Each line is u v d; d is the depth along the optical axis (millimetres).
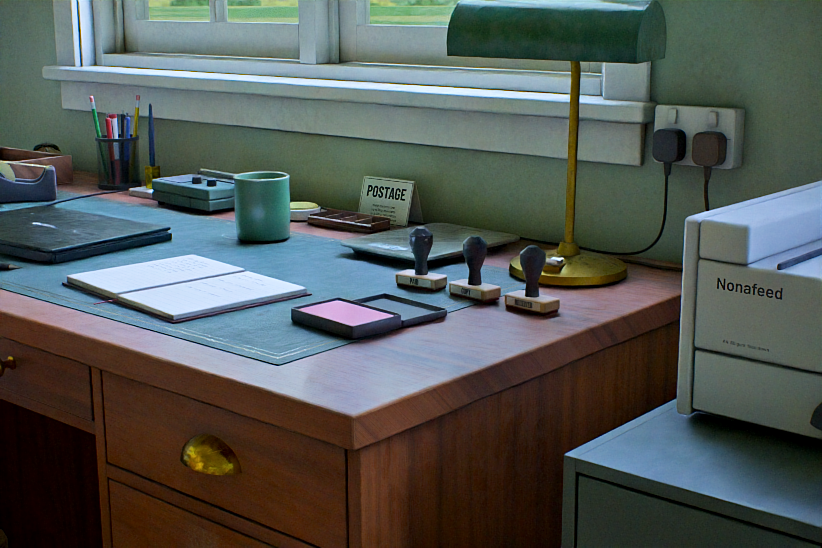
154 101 2398
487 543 1311
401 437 1175
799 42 1551
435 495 1229
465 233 1806
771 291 1098
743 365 1130
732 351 1135
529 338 1327
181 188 2105
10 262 1705
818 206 1208
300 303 1475
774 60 1576
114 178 2321
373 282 1579
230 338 1327
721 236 1123
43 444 2245
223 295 1476
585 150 1770
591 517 1096
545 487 1383
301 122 2141
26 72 2696
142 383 1339
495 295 1478
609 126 1737
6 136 2793
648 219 1737
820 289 1068
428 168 1988
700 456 1098
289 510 1213
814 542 963
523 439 1335
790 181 1590
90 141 2584
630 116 1676
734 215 1149
